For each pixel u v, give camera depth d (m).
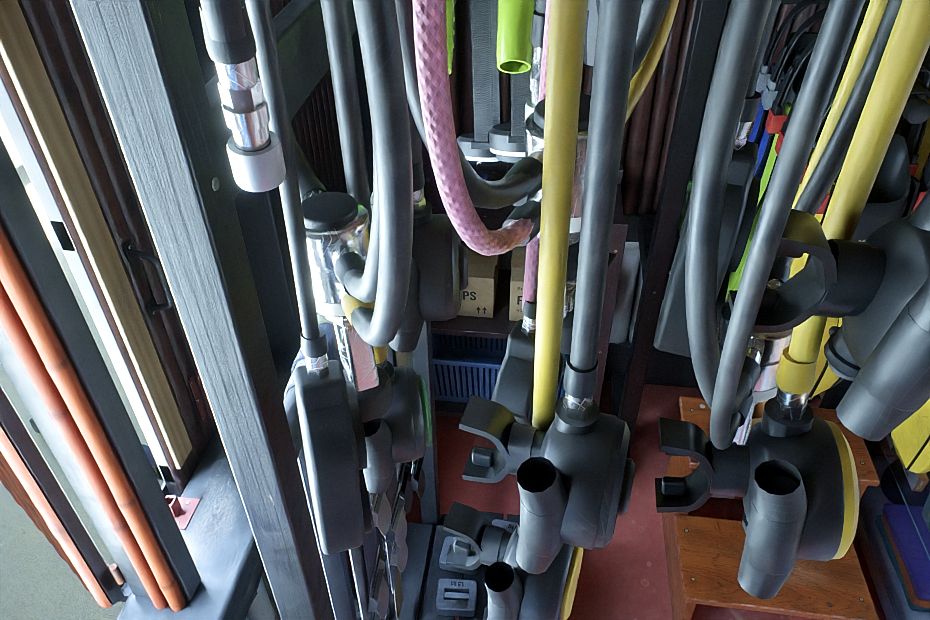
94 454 0.859
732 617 1.834
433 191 1.925
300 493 0.641
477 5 0.684
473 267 1.994
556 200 0.297
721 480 0.382
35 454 0.886
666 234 1.708
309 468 0.415
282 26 0.553
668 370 2.421
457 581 1.559
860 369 0.288
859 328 0.298
